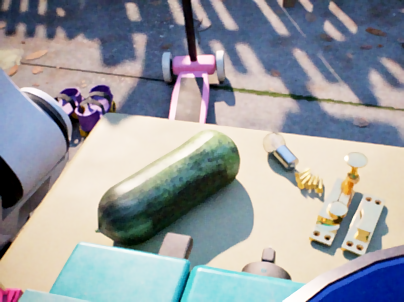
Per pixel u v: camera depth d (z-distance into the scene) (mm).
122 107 1721
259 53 1979
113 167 458
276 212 409
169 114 1681
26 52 2041
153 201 368
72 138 1596
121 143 484
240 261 373
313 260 371
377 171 443
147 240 391
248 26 2162
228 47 2024
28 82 1863
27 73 1913
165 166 384
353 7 2277
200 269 283
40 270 372
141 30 2162
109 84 1836
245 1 2361
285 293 269
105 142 486
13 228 798
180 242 309
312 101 1715
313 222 400
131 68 1919
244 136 487
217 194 427
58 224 406
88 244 299
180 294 274
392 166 448
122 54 2005
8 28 2214
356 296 121
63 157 828
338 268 115
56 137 716
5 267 375
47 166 717
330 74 1845
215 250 381
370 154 461
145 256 290
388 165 449
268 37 2080
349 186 409
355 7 2276
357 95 1735
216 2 2362
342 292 115
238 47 2022
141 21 2230
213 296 269
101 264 287
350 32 2092
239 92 1771
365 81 1802
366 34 2075
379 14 2214
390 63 1892
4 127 653
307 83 1803
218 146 402
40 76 1893
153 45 2055
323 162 455
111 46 2059
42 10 2350
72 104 1606
